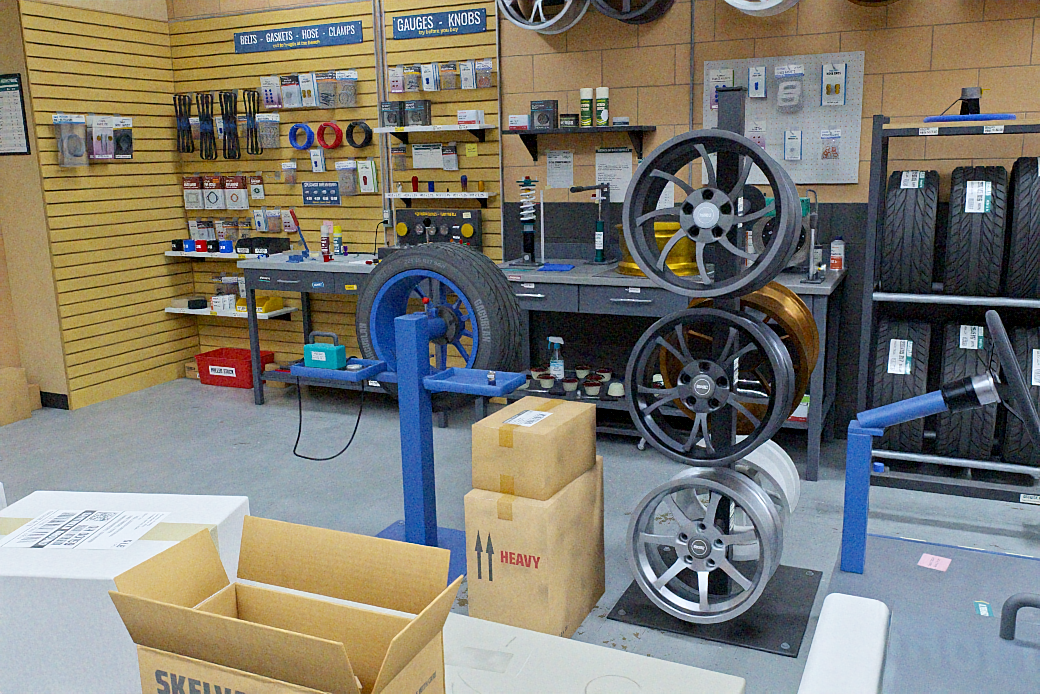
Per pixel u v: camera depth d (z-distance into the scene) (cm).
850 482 247.3
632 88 478.0
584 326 516.7
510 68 505.4
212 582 88.8
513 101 508.5
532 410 279.9
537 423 266.1
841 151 437.6
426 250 326.2
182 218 624.4
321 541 87.8
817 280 398.5
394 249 521.7
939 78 415.8
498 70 506.5
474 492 268.0
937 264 431.4
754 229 428.4
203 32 590.4
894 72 423.3
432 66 514.4
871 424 243.2
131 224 585.4
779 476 311.2
